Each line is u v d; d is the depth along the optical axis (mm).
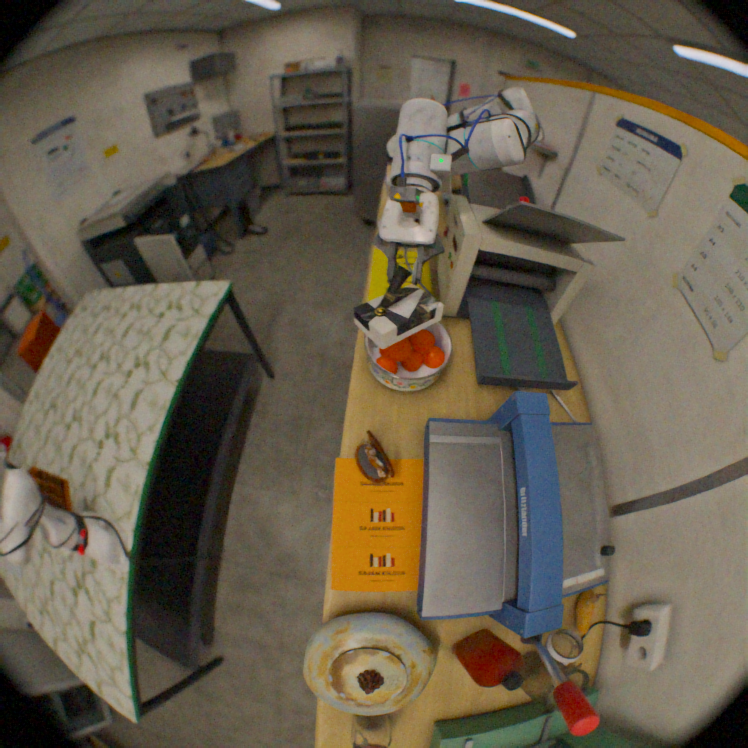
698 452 271
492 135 353
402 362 689
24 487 213
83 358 800
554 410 668
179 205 1436
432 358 681
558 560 328
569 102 547
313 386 1669
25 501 202
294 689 694
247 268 2293
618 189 477
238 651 784
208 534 964
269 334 1876
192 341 866
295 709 607
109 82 554
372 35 1796
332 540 493
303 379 1692
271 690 667
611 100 354
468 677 311
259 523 1213
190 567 858
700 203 225
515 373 637
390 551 485
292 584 1054
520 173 1078
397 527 513
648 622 193
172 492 1043
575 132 585
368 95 2620
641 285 464
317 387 1667
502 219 545
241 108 2248
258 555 1118
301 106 2344
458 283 708
